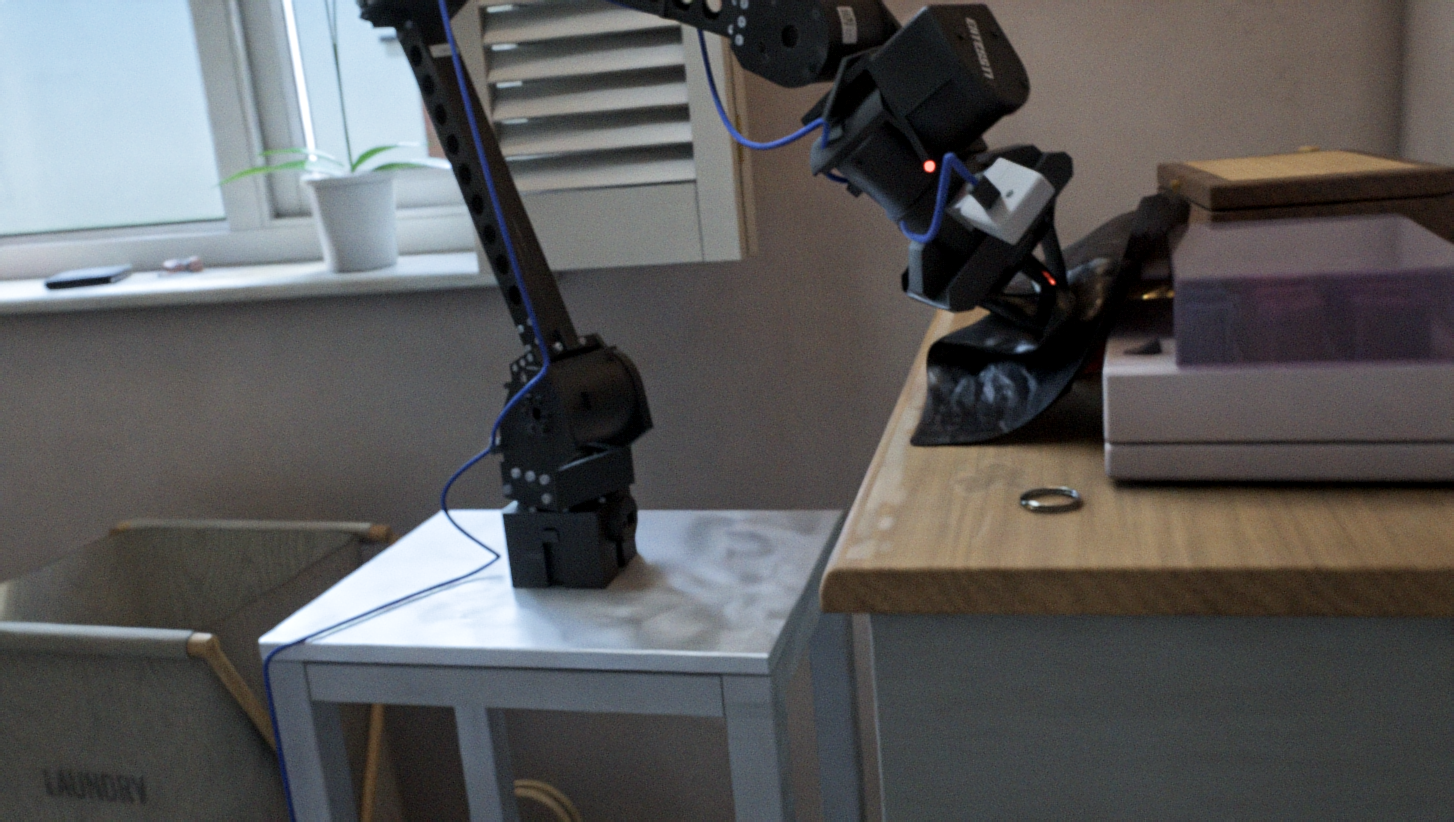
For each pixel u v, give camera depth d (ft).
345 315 5.475
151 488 5.911
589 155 4.502
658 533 3.792
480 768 4.269
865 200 4.879
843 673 3.859
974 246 2.492
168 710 4.330
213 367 5.679
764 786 2.996
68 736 4.485
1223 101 4.523
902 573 1.877
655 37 4.333
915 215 2.464
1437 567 1.714
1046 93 4.643
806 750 5.517
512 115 4.472
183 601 5.429
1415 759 1.832
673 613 3.191
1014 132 4.701
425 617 3.308
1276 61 4.455
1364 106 4.430
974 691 1.952
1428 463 1.982
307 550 5.184
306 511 5.761
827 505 5.219
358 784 4.981
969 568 1.856
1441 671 1.793
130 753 4.422
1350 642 1.811
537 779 5.851
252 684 4.405
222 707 4.303
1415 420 1.972
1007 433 2.515
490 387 5.413
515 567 3.437
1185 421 2.070
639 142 4.382
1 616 4.828
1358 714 1.834
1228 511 1.982
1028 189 2.149
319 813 3.339
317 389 5.594
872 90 2.400
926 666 1.959
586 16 4.350
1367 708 1.829
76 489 6.003
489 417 5.448
